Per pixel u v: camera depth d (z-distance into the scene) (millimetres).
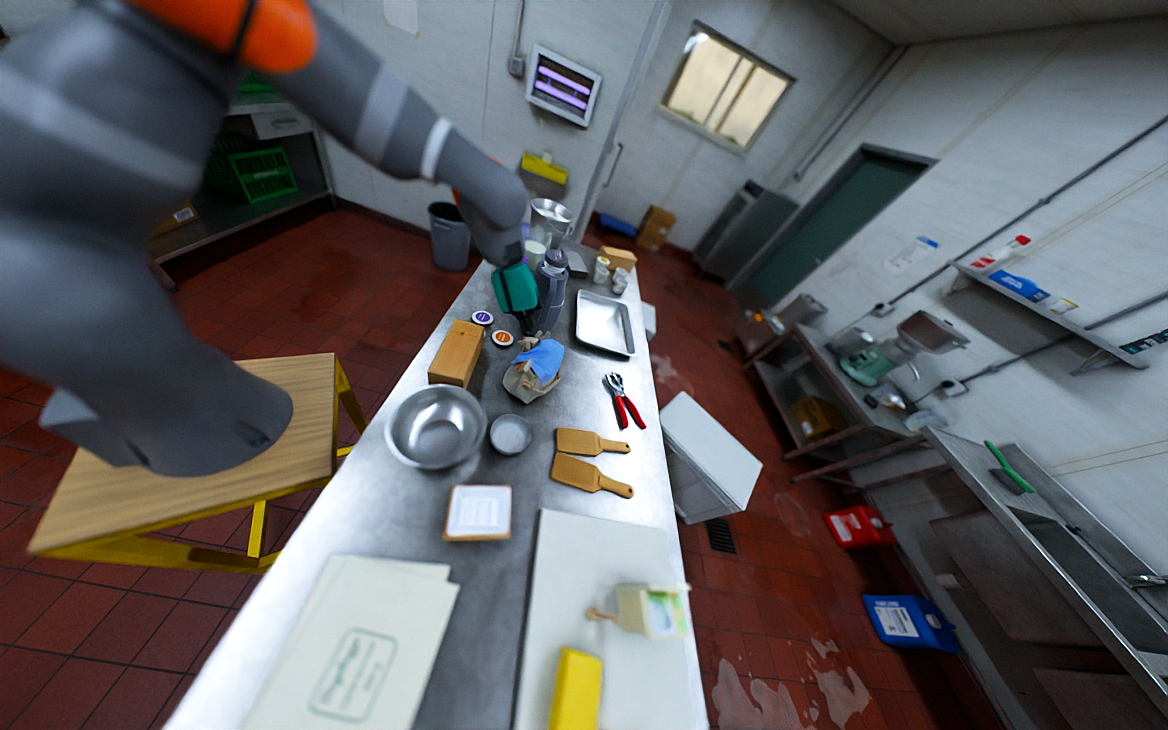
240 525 999
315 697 347
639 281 3563
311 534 453
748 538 1673
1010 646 1356
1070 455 1363
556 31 1565
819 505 2048
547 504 611
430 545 497
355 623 400
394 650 396
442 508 540
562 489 644
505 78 1735
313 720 335
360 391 1472
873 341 2254
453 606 455
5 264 255
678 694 462
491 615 463
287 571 416
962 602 1535
